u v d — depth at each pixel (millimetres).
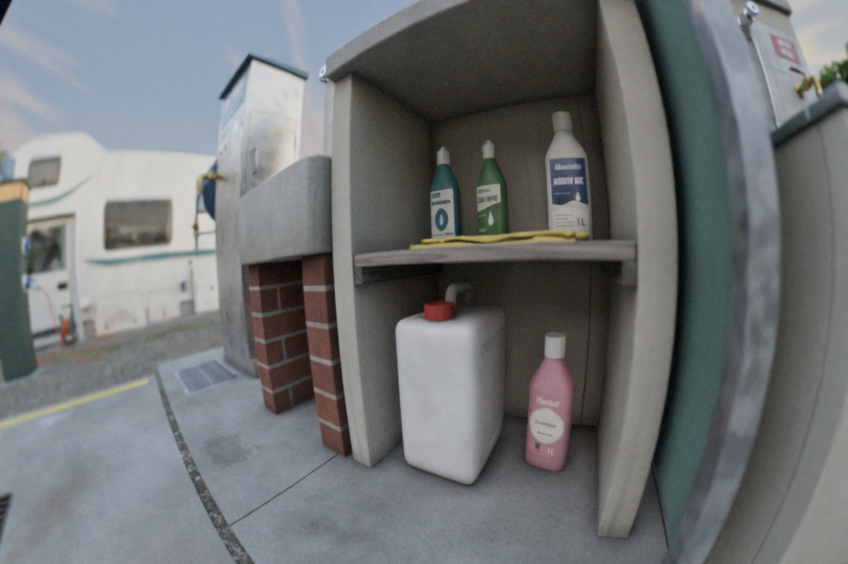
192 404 775
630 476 315
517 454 611
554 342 522
